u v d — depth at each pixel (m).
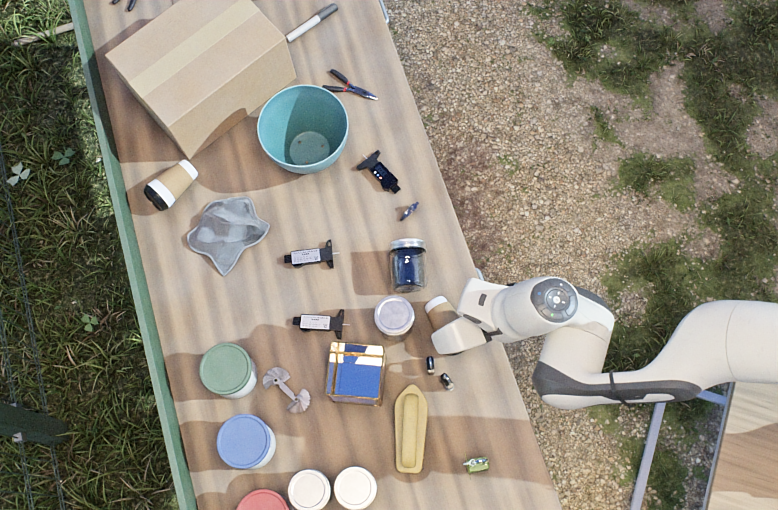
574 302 1.243
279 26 1.887
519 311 1.264
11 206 2.682
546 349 1.299
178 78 1.676
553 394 1.266
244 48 1.689
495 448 1.576
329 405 1.618
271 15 1.897
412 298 1.674
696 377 1.140
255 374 1.624
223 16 1.714
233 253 1.712
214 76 1.673
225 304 1.693
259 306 1.688
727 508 1.605
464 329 1.406
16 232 2.671
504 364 1.623
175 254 1.733
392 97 1.815
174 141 1.759
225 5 1.723
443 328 1.412
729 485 1.617
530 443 1.575
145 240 1.746
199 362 1.660
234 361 1.574
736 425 1.651
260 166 1.783
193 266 1.722
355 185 1.757
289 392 1.616
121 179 1.770
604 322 1.292
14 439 2.235
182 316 1.691
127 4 1.928
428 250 1.703
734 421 1.653
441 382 1.620
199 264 1.723
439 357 1.635
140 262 1.713
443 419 1.598
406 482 1.566
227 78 1.670
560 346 1.280
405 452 1.502
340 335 1.646
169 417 1.568
